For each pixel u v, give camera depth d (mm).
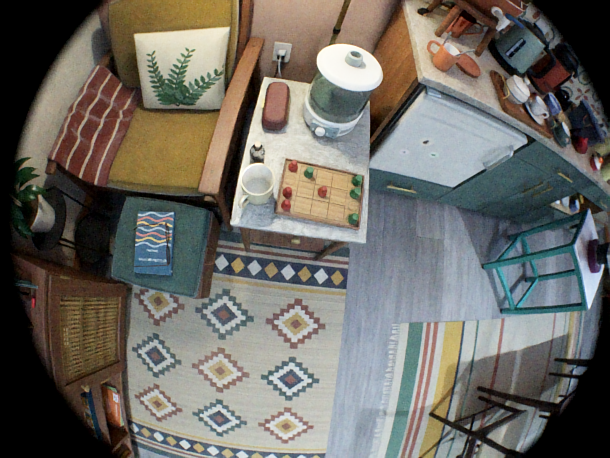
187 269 850
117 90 861
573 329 1625
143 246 809
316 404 1164
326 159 808
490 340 1414
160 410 994
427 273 1426
